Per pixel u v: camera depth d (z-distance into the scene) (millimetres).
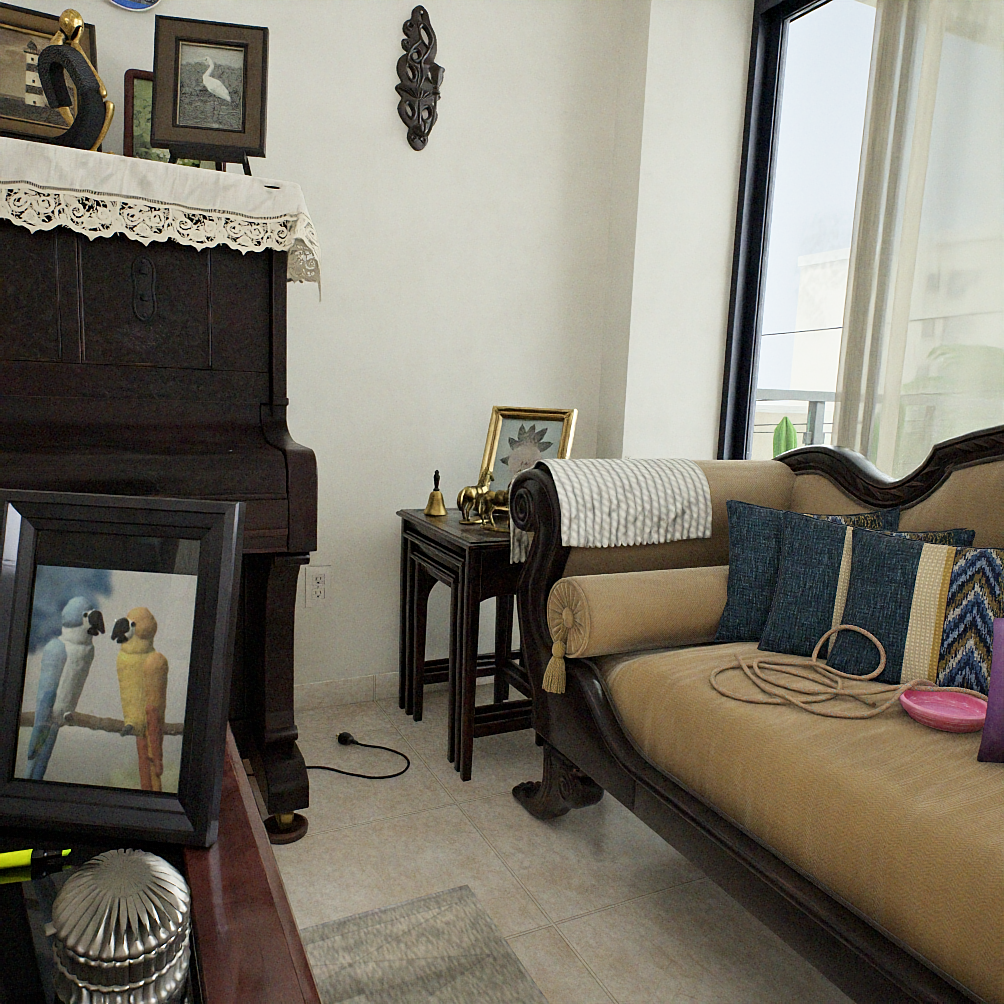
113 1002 585
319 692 2215
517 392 2370
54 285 1515
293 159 2003
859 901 999
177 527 822
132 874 631
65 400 1536
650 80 2259
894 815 978
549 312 2381
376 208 2111
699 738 1263
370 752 1967
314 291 2069
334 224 2068
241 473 1406
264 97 1618
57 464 1286
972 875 881
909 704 1184
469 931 1332
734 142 2417
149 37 1832
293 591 1593
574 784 1537
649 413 2416
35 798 818
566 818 1701
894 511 1617
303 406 2096
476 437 2330
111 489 1317
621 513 1624
